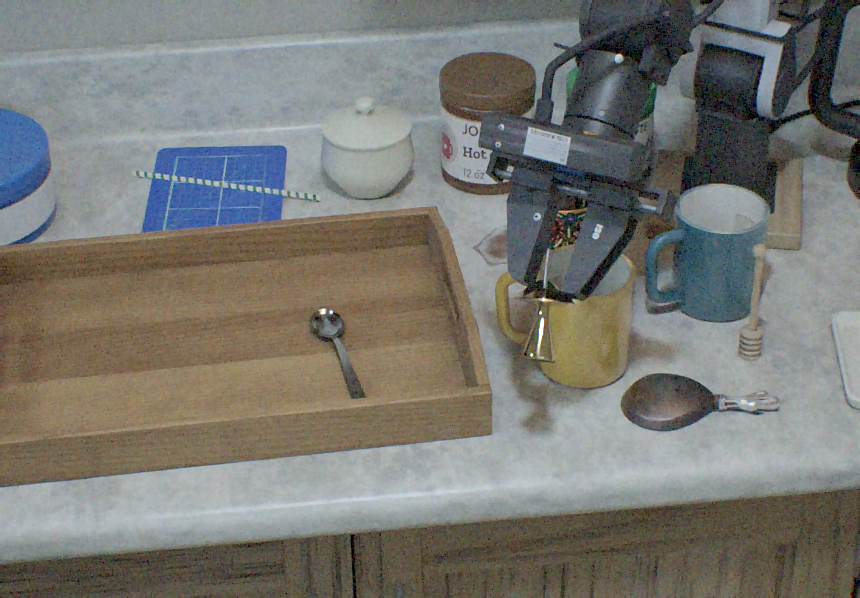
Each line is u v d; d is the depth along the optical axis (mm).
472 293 1681
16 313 1650
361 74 1908
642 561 1567
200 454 1477
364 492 1455
